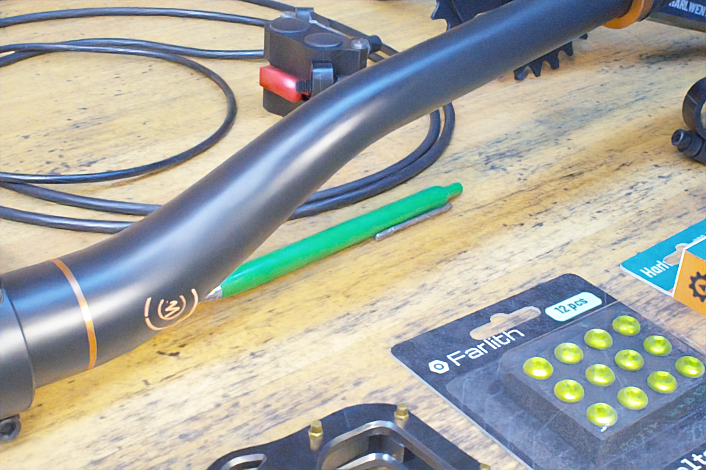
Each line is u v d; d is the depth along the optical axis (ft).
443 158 1.604
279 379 1.141
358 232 1.362
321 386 1.135
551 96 1.826
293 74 1.660
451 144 1.646
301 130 1.076
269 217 1.075
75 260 1.043
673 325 1.267
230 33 1.990
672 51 2.049
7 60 1.799
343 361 1.174
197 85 1.780
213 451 1.041
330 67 1.572
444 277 1.328
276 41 1.641
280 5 2.097
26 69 1.799
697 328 1.265
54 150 1.555
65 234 1.362
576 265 1.369
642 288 1.332
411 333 1.225
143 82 1.779
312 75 1.594
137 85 1.767
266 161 1.067
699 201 1.536
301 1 2.163
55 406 1.082
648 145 1.685
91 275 1.029
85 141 1.585
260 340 1.198
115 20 2.016
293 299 1.269
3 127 1.610
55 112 1.663
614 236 1.437
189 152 1.546
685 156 1.659
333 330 1.221
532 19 1.232
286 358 1.173
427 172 1.563
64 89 1.738
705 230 1.457
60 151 1.554
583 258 1.385
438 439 0.972
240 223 1.062
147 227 1.065
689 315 1.287
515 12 1.230
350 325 1.232
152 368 1.144
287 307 1.255
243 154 1.080
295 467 0.931
